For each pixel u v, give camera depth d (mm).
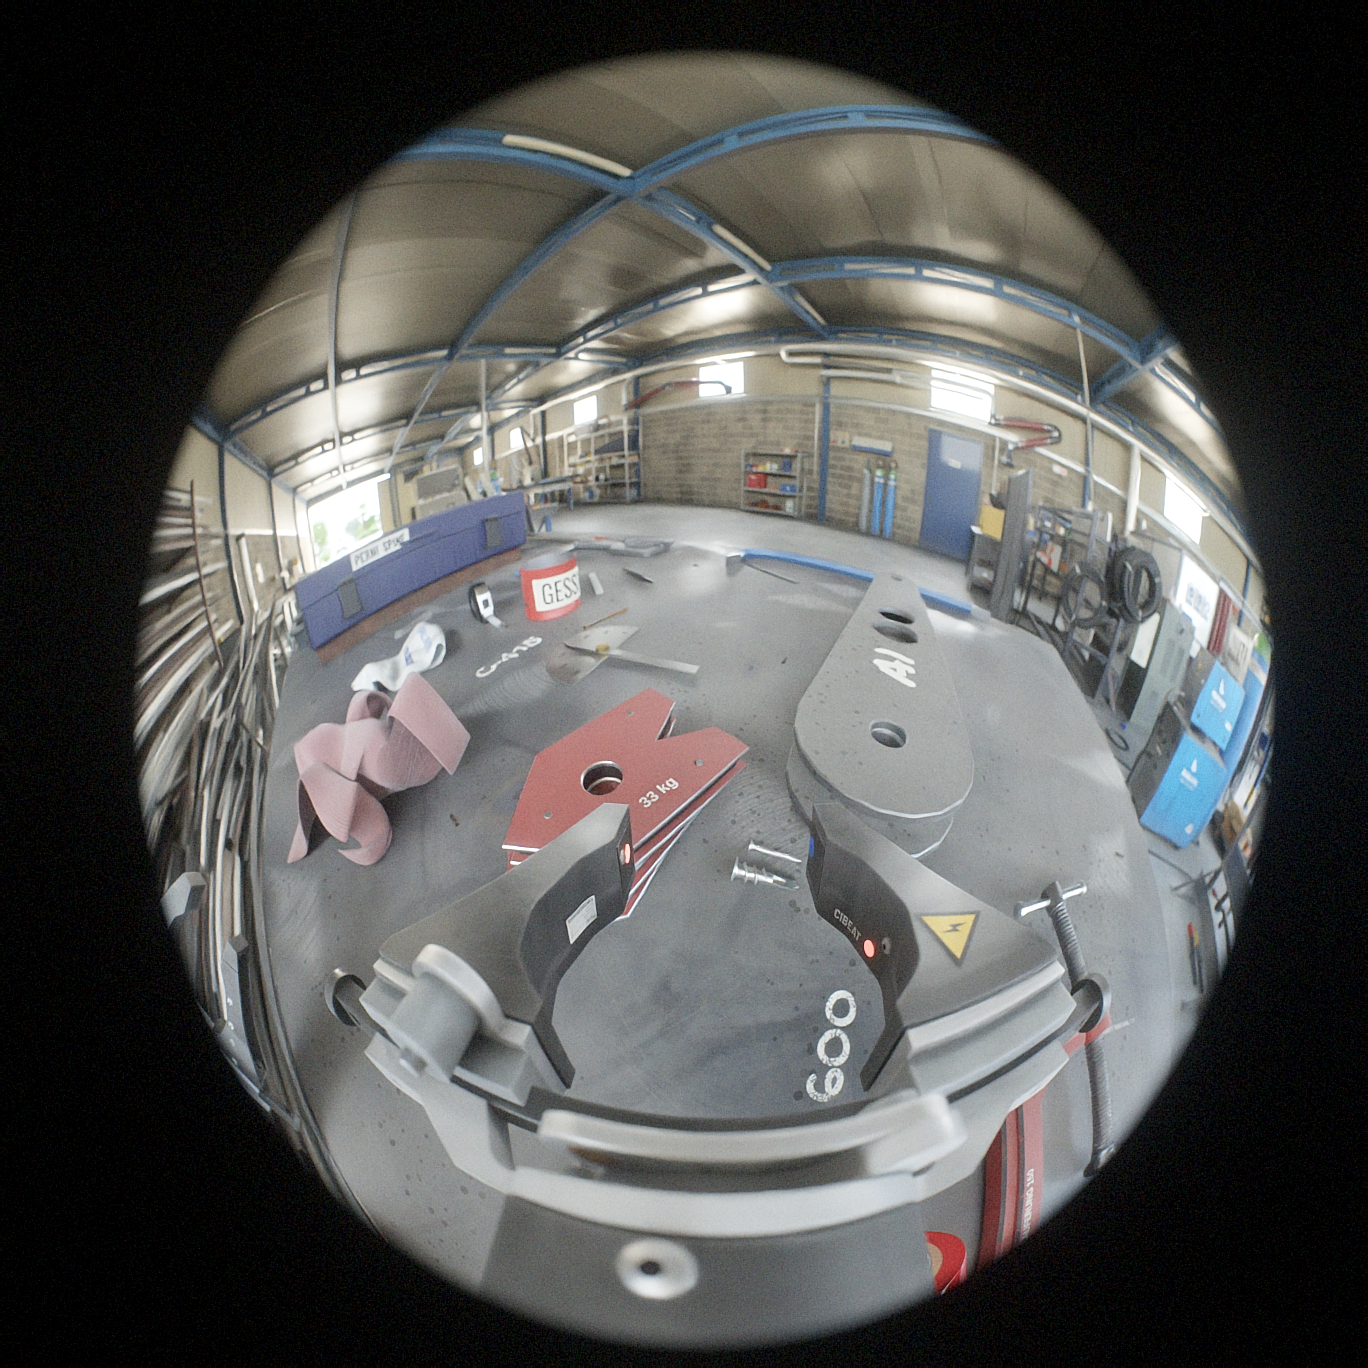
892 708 274
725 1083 120
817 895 102
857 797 203
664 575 709
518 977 51
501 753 301
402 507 16790
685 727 334
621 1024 142
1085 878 160
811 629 508
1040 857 191
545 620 543
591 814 111
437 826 229
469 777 274
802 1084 116
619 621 527
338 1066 62
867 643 368
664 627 507
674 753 233
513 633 509
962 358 4133
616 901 101
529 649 464
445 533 656
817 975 163
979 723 333
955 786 203
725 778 235
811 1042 133
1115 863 155
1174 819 709
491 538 764
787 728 333
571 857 89
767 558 823
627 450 10545
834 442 7074
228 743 963
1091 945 116
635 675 406
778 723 339
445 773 275
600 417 10105
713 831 245
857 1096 105
